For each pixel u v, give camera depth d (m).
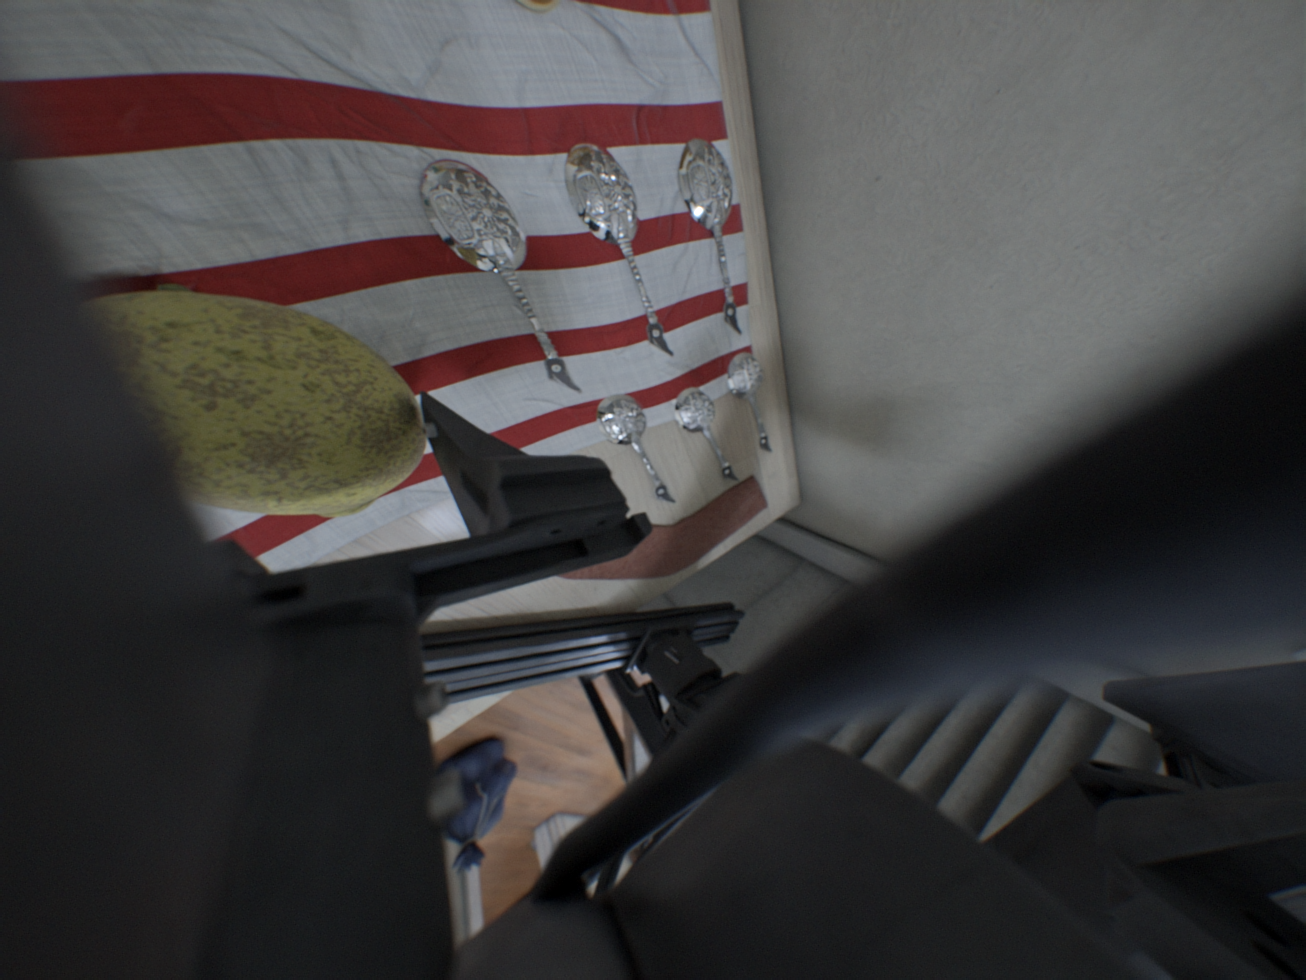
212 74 0.114
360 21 0.125
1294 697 0.125
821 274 0.248
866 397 0.283
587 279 0.201
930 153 0.171
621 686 0.836
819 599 0.460
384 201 0.146
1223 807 0.085
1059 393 0.192
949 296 0.201
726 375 0.288
